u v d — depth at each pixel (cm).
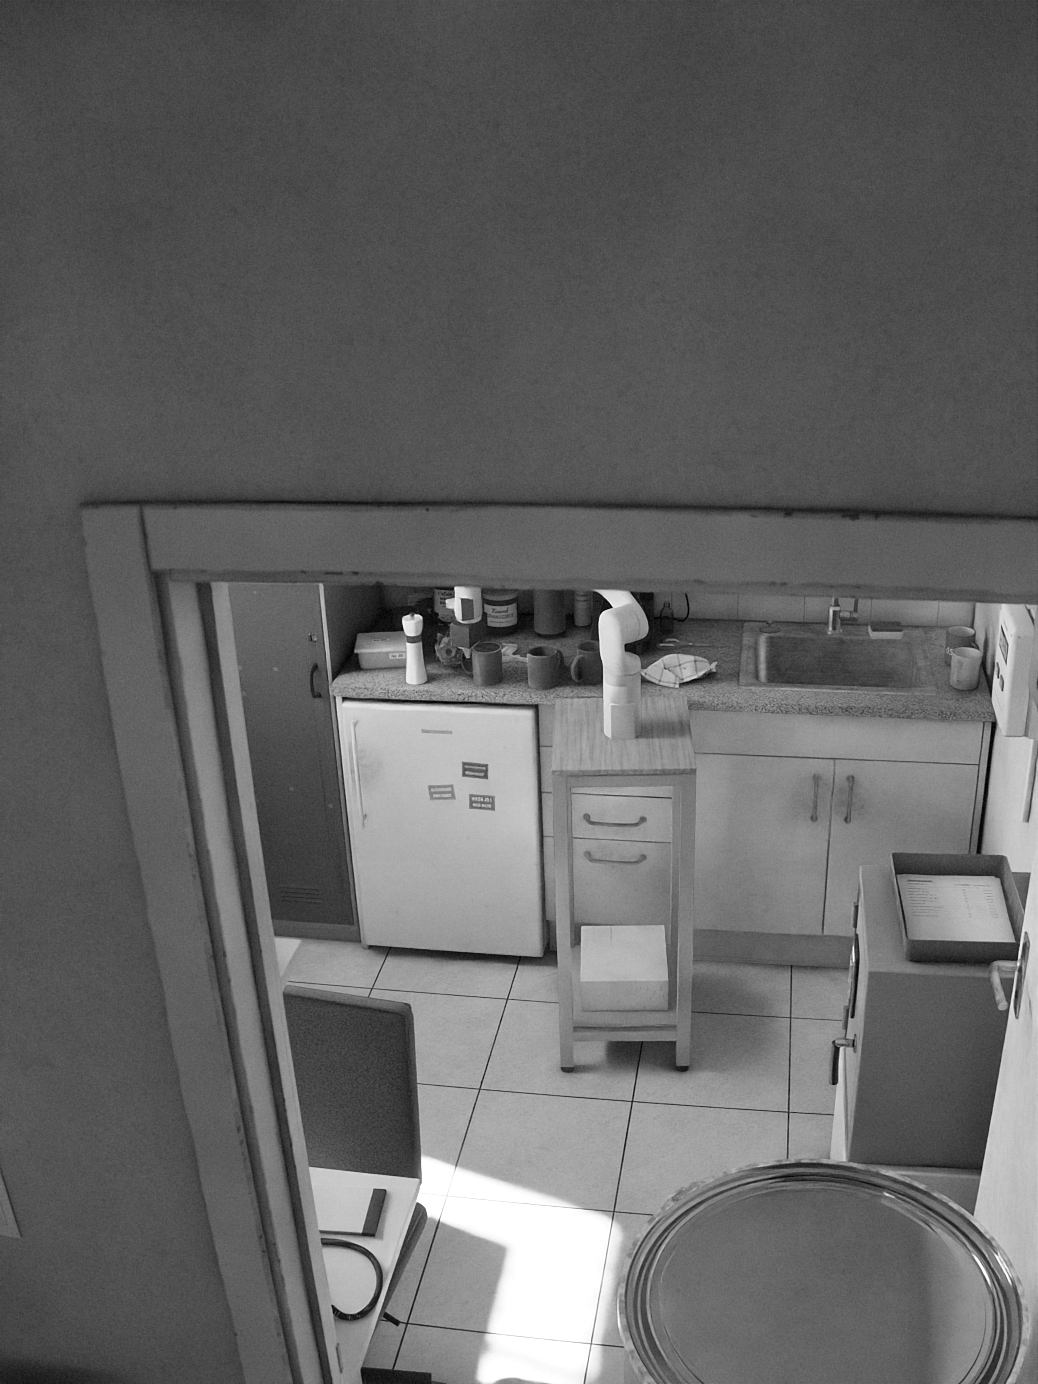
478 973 419.9
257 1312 151.0
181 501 112.5
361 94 96.8
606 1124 356.9
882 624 411.6
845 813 386.6
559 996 365.7
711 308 99.3
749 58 91.6
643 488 105.8
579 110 95.0
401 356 104.6
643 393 102.8
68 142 101.5
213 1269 150.9
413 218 100.0
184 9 96.0
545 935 423.1
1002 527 101.2
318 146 98.9
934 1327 183.8
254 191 101.0
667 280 99.0
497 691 385.1
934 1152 285.0
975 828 381.9
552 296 100.8
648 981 371.7
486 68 94.7
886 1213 204.3
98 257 105.0
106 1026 137.9
